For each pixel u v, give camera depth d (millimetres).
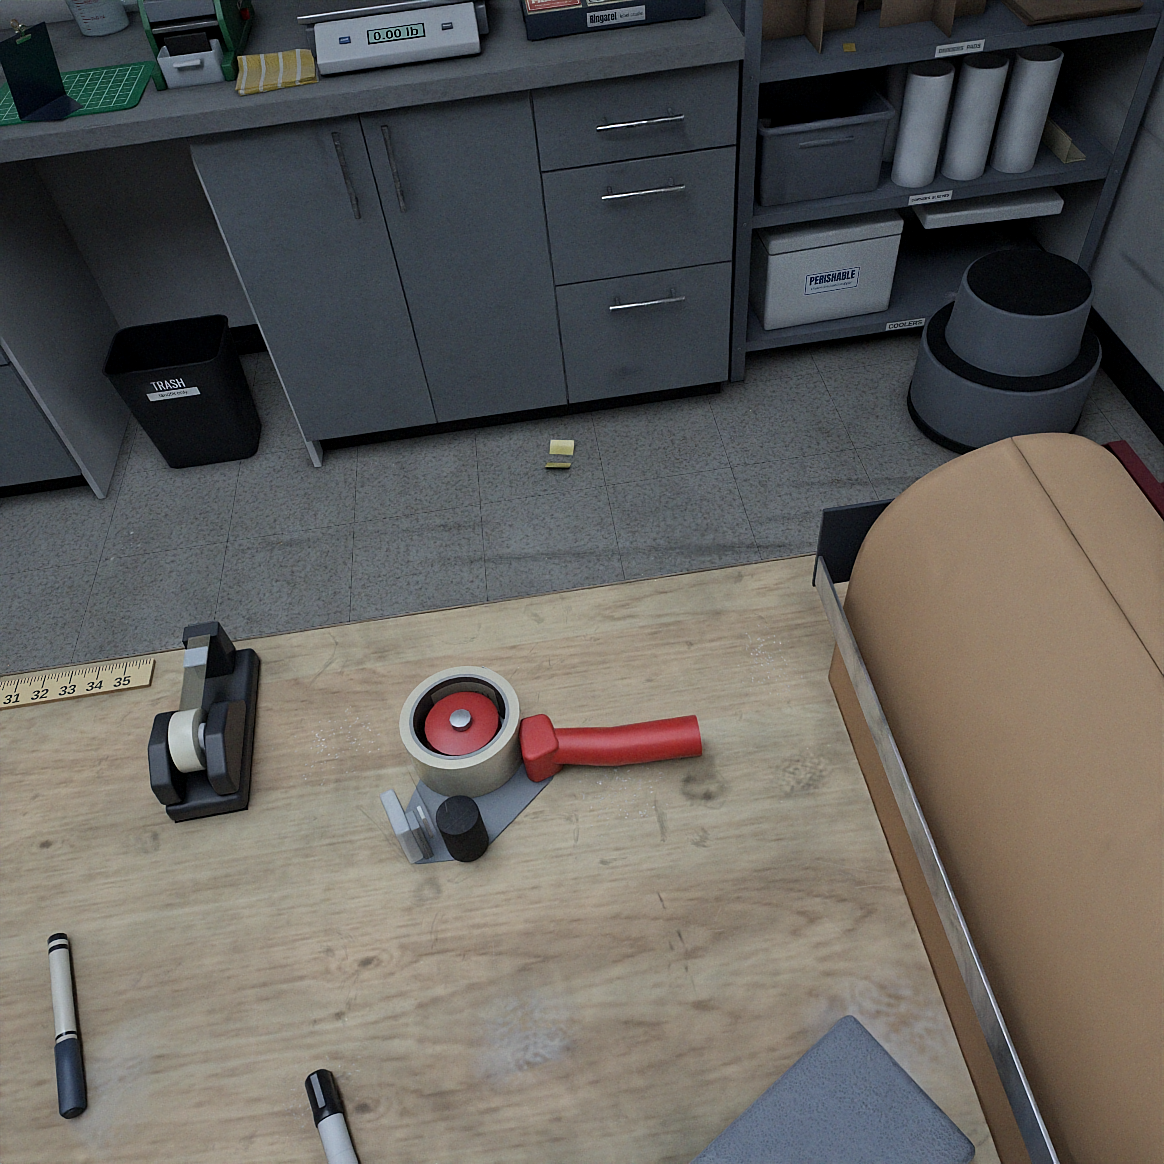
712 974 682
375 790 801
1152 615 539
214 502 2392
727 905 713
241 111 1740
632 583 925
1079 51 2349
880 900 706
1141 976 452
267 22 2006
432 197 1936
